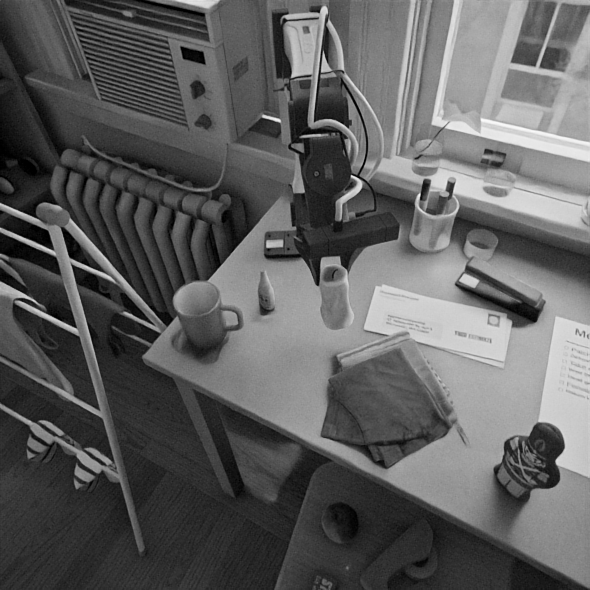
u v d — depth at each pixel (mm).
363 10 903
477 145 1044
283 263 1020
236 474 1368
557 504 709
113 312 1163
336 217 621
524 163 1022
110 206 1382
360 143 1102
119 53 1163
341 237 630
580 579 652
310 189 700
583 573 656
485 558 927
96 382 920
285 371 857
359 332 905
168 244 1360
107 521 1414
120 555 1359
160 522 1407
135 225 1357
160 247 1362
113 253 1550
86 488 1192
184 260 1356
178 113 1212
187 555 1352
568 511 703
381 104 1013
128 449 1545
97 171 1413
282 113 1146
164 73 1218
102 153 1435
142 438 1567
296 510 1416
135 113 1278
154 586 1310
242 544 1365
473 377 839
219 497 1445
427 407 783
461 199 1013
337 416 794
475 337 886
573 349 868
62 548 1376
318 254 636
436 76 986
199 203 1303
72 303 802
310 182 625
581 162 968
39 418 1622
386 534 955
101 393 942
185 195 1332
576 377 834
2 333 1023
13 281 1887
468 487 725
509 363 855
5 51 1434
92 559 1355
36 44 1404
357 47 951
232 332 913
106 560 1352
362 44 945
